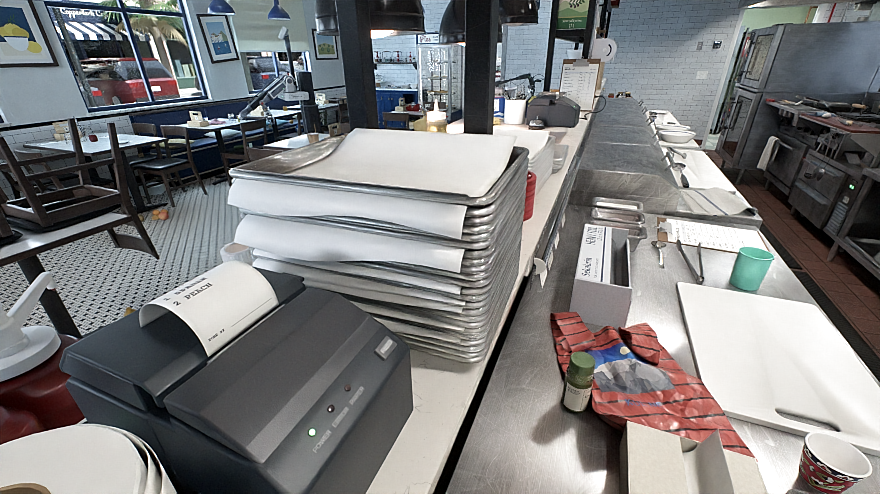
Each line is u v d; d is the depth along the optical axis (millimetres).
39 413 509
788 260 2961
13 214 1921
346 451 284
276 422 263
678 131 2635
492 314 447
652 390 710
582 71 2464
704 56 5874
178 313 285
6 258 1612
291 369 295
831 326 866
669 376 724
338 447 274
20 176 1713
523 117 2101
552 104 1993
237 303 316
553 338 865
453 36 1516
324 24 879
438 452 363
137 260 3159
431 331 444
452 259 374
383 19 850
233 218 3955
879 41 3699
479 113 595
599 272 897
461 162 539
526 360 804
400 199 378
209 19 5416
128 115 4700
